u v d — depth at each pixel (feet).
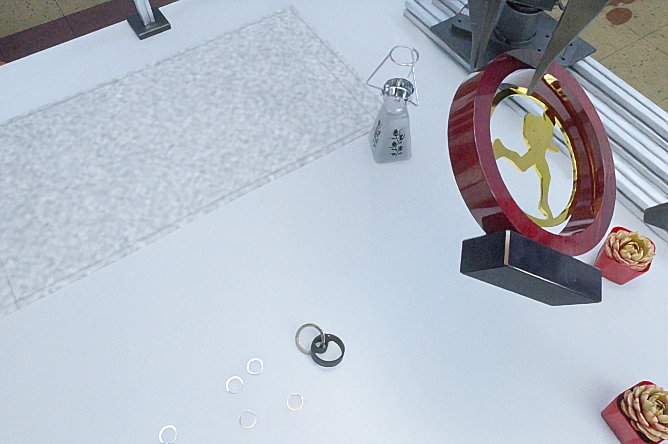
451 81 2.817
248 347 2.020
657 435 1.685
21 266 2.181
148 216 2.319
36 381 1.942
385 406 1.907
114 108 2.666
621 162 2.530
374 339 2.042
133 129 2.592
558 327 2.076
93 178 2.428
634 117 2.634
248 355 2.003
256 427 1.864
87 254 2.214
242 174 2.450
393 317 2.092
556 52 1.138
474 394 1.933
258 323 2.072
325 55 2.897
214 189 2.402
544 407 1.911
